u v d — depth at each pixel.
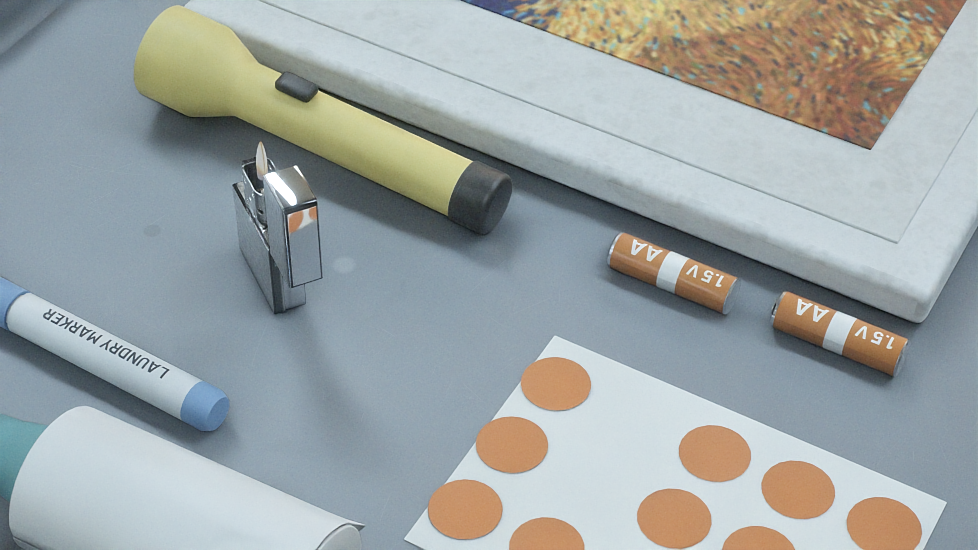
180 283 0.706
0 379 0.672
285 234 0.637
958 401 0.671
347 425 0.660
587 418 0.662
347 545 0.583
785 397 0.671
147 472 0.582
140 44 0.744
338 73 0.765
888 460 0.652
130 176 0.746
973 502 0.640
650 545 0.625
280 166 0.751
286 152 0.757
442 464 0.648
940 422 0.664
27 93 0.780
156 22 0.746
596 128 0.738
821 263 0.694
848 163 0.725
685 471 0.647
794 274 0.706
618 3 0.790
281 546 0.563
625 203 0.727
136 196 0.738
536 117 0.743
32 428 0.611
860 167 0.724
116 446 0.589
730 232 0.708
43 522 0.586
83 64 0.793
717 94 0.752
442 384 0.673
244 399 0.667
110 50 0.799
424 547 0.623
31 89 0.781
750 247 0.708
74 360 0.668
